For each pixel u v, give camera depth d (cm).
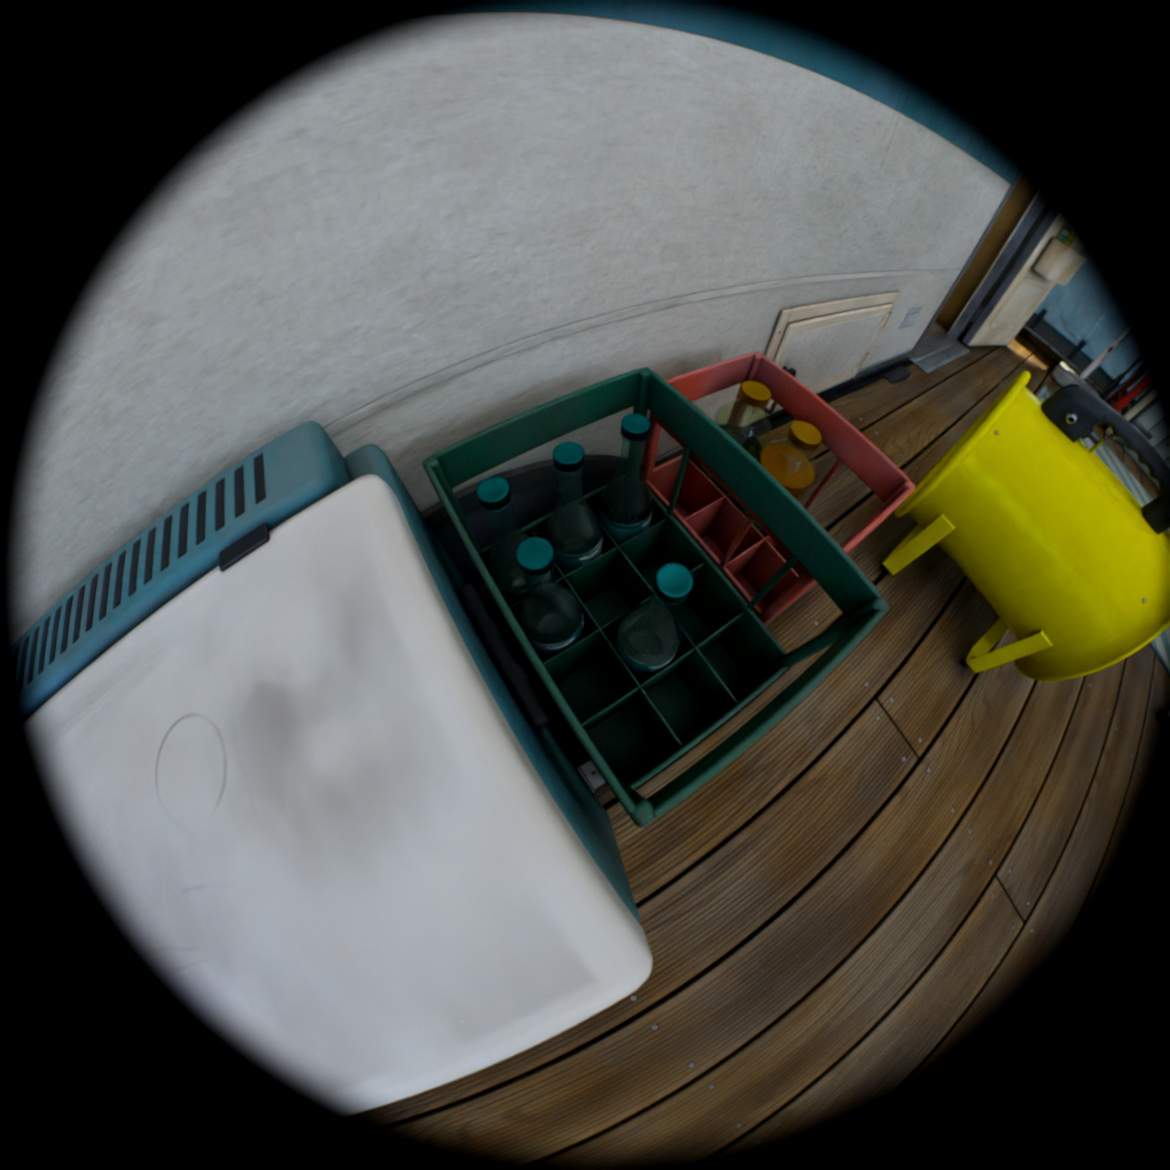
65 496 16.9
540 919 11.5
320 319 23.5
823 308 57.8
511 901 11.8
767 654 48.5
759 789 50.8
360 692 15.2
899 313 76.2
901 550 59.4
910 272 62.0
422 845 12.6
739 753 23.1
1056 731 50.9
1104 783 44.4
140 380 17.0
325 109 12.3
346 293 23.2
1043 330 132.2
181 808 11.9
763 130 25.9
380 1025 9.0
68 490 16.9
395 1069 8.1
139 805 11.5
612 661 50.5
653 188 28.3
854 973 36.8
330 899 11.2
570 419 40.4
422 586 18.0
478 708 15.5
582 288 35.1
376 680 15.5
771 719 24.0
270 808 12.6
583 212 27.8
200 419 22.4
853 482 77.6
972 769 49.7
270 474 20.9
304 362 25.4
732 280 43.8
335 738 14.2
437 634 16.7
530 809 13.6
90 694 13.6
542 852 12.8
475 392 38.9
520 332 35.9
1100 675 55.5
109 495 20.0
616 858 22.7
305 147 13.5
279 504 19.9
